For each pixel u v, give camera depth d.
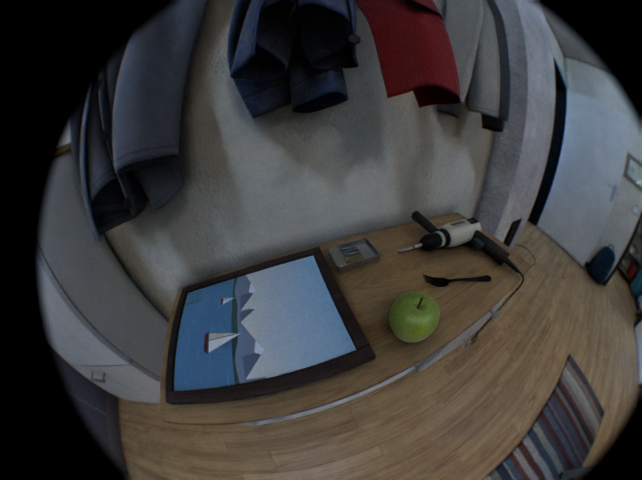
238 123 0.244
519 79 0.243
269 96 0.199
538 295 0.830
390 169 0.455
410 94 0.328
